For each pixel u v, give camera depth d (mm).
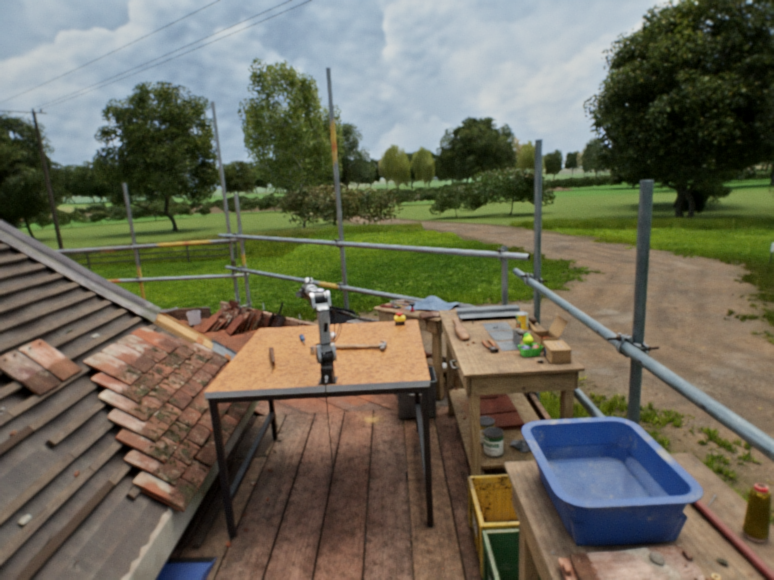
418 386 2422
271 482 3093
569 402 2583
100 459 2234
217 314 6660
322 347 2415
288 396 2442
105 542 1965
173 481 2356
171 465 2434
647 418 8706
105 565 1884
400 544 2500
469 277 21962
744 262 21857
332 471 3181
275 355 2897
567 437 1549
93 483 2144
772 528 1264
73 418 2372
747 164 42073
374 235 43693
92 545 1921
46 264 3107
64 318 2827
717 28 44128
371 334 3195
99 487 2149
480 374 2505
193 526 2688
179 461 2490
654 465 1364
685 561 1116
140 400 2646
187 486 2399
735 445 7737
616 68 46614
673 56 42009
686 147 42015
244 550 2521
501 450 2819
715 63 41507
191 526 2689
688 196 48340
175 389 2904
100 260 36172
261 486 3057
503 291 4013
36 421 2164
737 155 44059
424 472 2720
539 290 3221
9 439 2010
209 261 32075
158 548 2137
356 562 2397
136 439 2433
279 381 2502
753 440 1334
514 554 2163
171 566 2434
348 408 4056
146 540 2075
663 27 44878
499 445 2803
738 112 42416
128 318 3308
